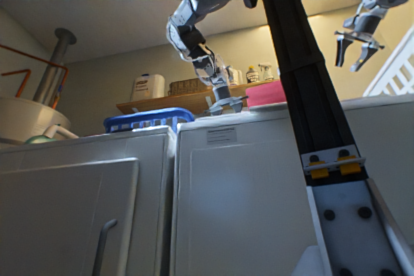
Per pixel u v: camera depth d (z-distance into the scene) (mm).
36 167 724
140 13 1866
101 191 596
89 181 617
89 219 564
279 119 620
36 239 570
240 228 510
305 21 337
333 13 1864
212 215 537
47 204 611
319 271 206
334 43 1715
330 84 277
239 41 1947
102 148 704
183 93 1517
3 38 1781
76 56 2256
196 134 654
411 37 714
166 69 1976
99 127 1824
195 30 771
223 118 660
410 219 452
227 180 569
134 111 1617
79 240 544
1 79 1724
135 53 2176
